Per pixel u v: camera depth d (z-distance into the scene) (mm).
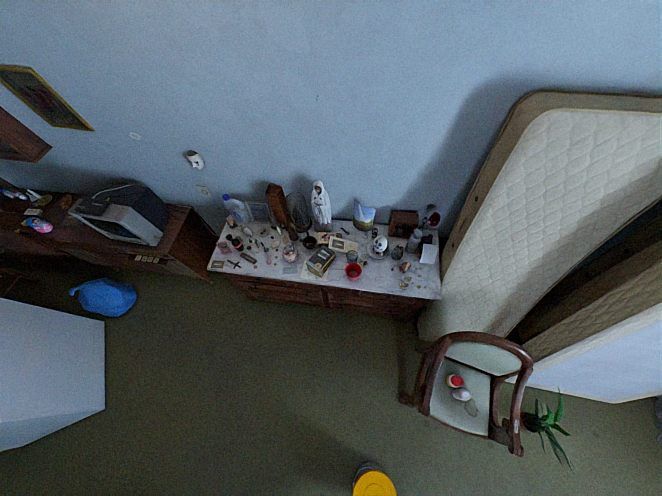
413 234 1560
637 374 1533
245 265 1685
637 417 1948
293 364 2133
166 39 958
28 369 1602
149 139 1430
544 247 1334
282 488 1759
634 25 750
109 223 1563
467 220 1331
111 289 2174
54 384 1710
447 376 1709
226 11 855
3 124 1378
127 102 1231
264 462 1827
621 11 728
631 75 859
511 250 1374
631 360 1415
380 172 1412
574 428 1916
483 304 1755
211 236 2296
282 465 1818
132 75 1104
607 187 1023
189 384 2065
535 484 1765
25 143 1475
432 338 2103
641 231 1401
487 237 1322
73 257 2533
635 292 1152
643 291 1121
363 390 2040
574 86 911
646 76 856
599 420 1939
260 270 1667
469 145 1184
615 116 830
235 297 2411
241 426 1929
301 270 1666
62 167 1786
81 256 2189
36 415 1548
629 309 1166
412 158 1296
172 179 1734
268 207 1712
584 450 1853
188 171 1634
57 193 2074
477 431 1593
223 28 900
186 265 2008
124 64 1066
